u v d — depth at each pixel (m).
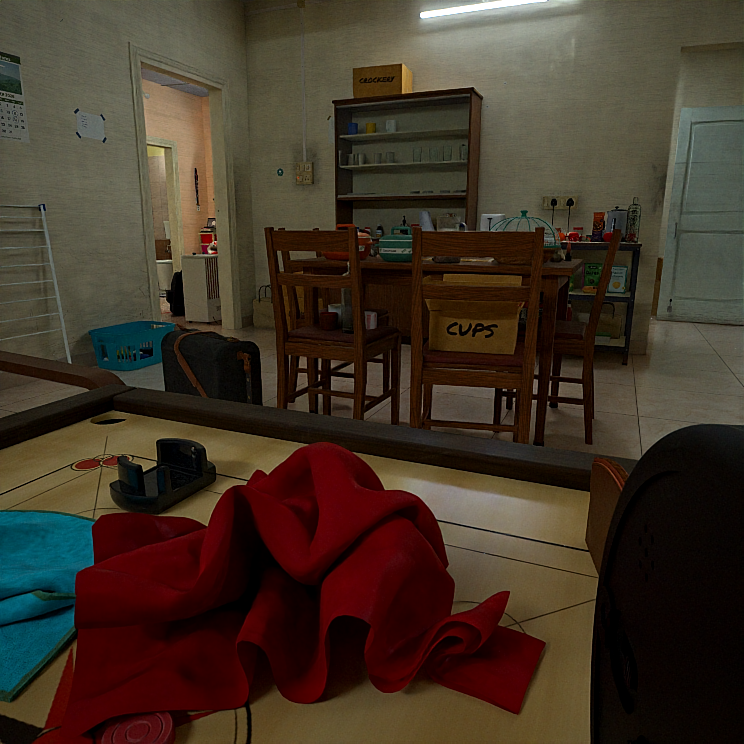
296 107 4.815
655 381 3.410
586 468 0.493
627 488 0.111
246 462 0.552
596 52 3.838
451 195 4.156
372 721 0.259
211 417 0.645
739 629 0.066
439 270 2.295
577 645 0.307
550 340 2.236
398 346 2.490
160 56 3.999
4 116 3.034
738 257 5.364
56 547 0.396
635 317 4.128
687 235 5.496
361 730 0.254
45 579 0.331
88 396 0.703
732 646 0.067
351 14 4.446
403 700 0.271
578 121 3.982
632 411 2.838
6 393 3.121
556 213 4.183
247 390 2.668
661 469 0.093
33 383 3.328
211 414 0.645
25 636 0.307
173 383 2.908
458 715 0.262
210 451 0.579
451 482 0.509
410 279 2.417
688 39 3.610
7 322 3.185
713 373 3.608
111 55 3.628
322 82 4.672
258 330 5.116
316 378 2.744
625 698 0.111
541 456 0.520
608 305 4.184
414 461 0.553
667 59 3.683
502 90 4.135
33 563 0.371
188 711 0.263
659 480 0.096
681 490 0.086
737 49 5.607
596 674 0.129
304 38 4.646
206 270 5.334
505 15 4.010
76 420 0.663
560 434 2.515
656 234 3.949
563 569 0.377
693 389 3.237
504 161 4.245
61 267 3.468
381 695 0.274
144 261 4.086
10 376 3.224
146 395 0.708
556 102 4.010
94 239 3.670
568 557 0.391
